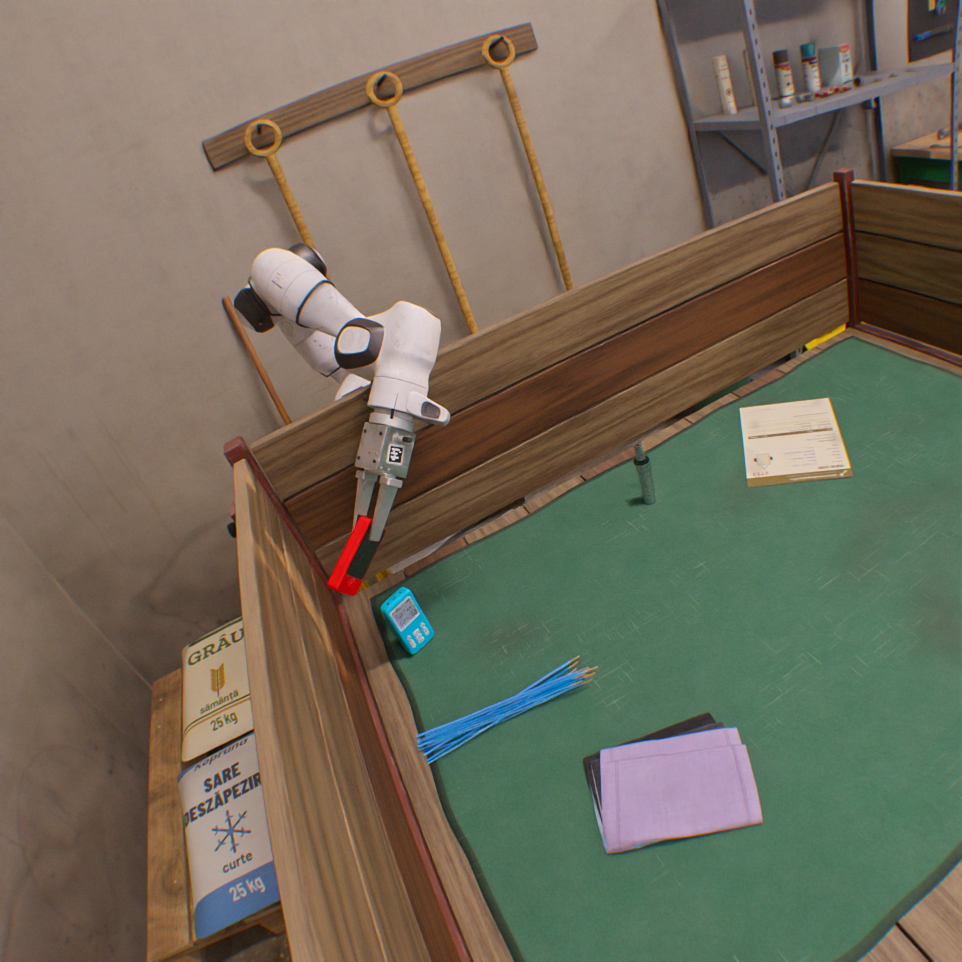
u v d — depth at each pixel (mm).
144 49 1555
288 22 1676
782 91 2249
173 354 2004
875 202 1298
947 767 662
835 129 2542
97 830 1637
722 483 1251
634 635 1023
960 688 734
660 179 2387
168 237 1837
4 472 1915
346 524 1265
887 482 1090
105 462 2058
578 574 1181
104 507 2121
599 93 2142
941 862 582
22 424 1880
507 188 2189
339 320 1147
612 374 1349
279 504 1180
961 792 631
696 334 1387
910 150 2600
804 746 766
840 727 766
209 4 1566
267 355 2134
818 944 566
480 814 846
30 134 1531
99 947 1367
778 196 2060
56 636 1987
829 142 2562
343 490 1230
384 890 574
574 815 802
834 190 1359
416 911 627
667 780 786
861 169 2736
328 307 1127
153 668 2477
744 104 2364
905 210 1231
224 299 1975
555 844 776
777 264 1389
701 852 703
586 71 2086
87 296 1808
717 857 691
